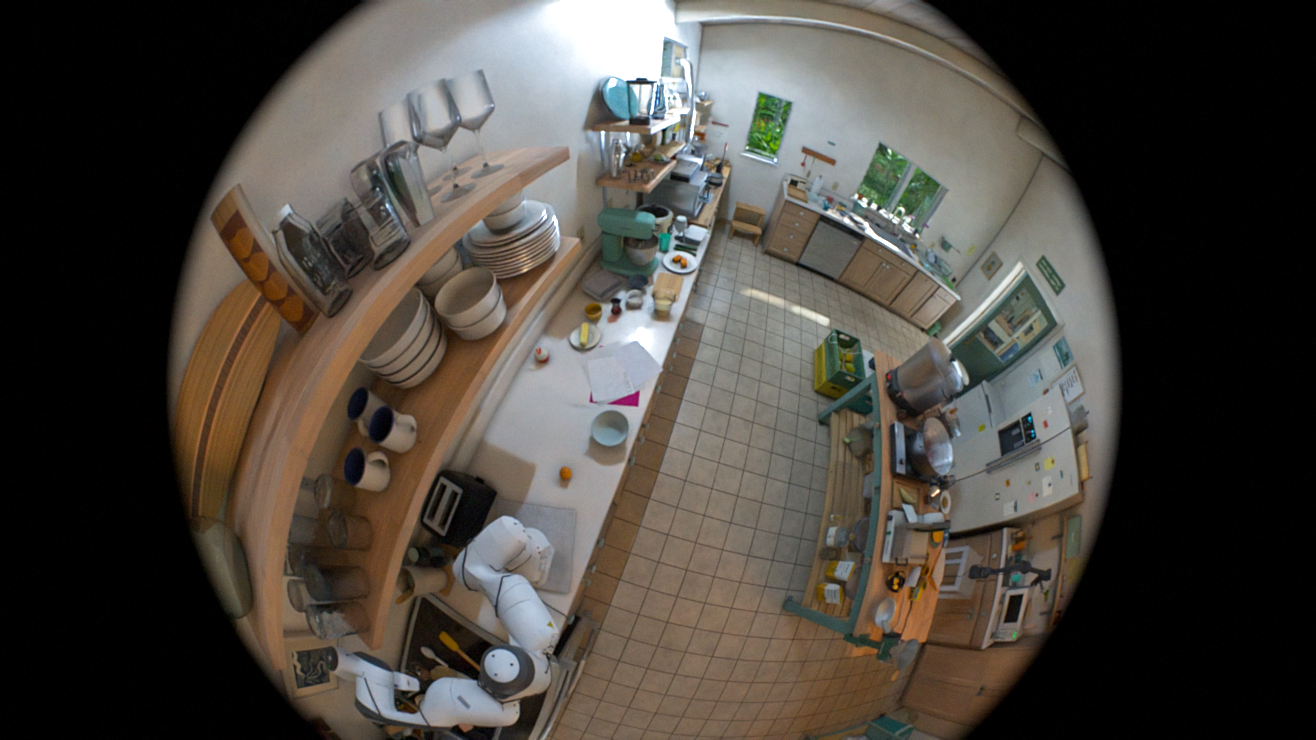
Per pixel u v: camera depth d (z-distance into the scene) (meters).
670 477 1.915
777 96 1.745
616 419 1.111
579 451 1.068
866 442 1.633
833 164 2.150
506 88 0.457
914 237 2.232
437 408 0.496
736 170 2.784
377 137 0.242
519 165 0.443
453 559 0.783
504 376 1.118
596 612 1.448
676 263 1.593
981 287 1.788
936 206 1.763
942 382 0.897
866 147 1.749
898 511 0.900
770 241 2.971
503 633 0.699
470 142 0.491
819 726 0.784
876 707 0.721
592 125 0.950
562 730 0.900
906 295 2.568
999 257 1.333
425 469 0.435
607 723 0.979
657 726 0.976
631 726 0.973
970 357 1.671
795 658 1.226
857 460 1.766
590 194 1.261
